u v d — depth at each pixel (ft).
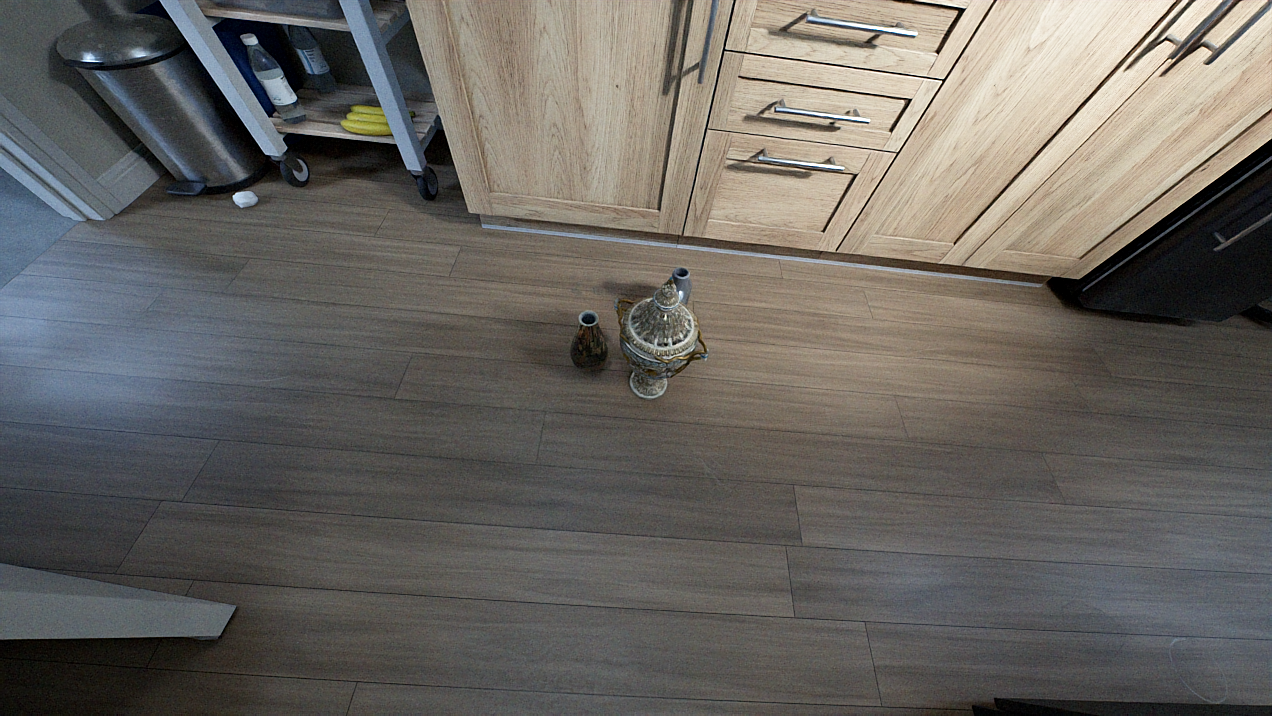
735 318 3.804
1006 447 3.332
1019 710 2.104
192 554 2.421
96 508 2.499
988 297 4.284
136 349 3.089
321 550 2.498
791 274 4.190
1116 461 3.356
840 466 3.110
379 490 2.715
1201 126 2.846
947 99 2.775
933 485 3.096
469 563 2.536
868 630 2.538
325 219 4.004
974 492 3.095
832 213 3.603
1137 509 3.141
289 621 2.295
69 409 2.803
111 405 2.845
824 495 2.977
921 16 2.432
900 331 3.908
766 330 3.761
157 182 4.071
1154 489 3.248
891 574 2.727
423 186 4.049
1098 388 3.759
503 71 2.790
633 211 3.655
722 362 3.524
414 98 4.231
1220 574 2.924
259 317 3.340
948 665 2.475
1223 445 3.543
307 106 3.983
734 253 4.270
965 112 2.861
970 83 2.688
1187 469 3.377
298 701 2.119
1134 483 3.261
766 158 3.047
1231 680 2.561
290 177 4.022
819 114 2.767
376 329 3.382
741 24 2.490
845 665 2.429
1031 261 3.902
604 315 3.681
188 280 3.471
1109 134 2.903
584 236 4.177
